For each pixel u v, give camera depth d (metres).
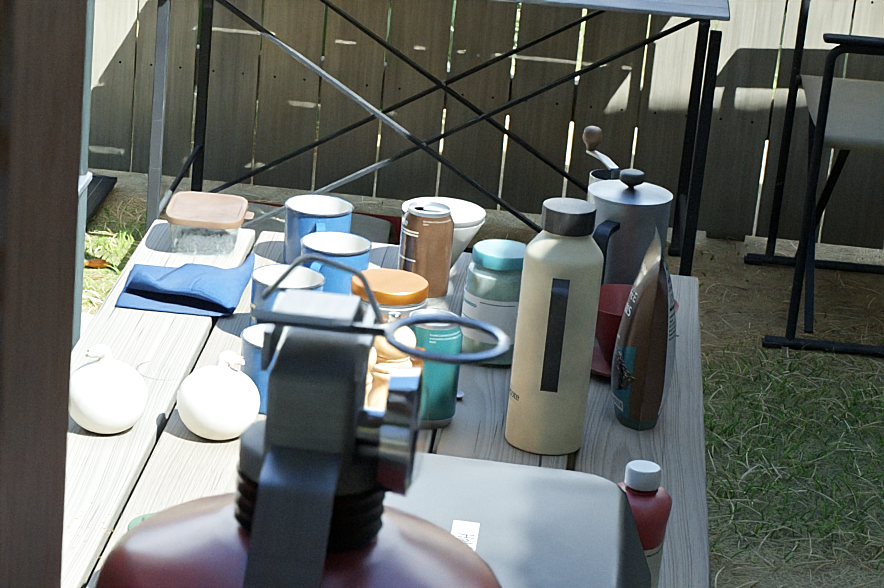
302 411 0.625
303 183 6.111
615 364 2.863
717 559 4.302
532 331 2.734
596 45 5.863
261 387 2.833
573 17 5.852
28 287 0.631
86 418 2.746
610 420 2.877
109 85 6.130
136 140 6.163
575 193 5.986
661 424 2.873
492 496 2.028
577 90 5.925
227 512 0.663
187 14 6.035
